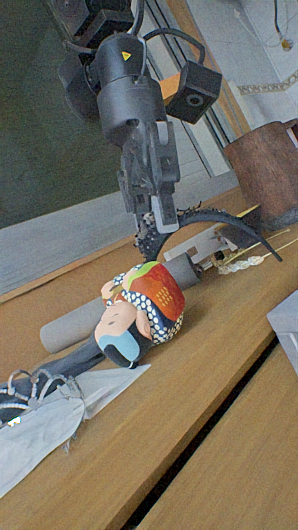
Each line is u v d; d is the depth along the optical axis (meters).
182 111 0.439
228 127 1.257
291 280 0.343
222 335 0.260
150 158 0.370
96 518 0.169
